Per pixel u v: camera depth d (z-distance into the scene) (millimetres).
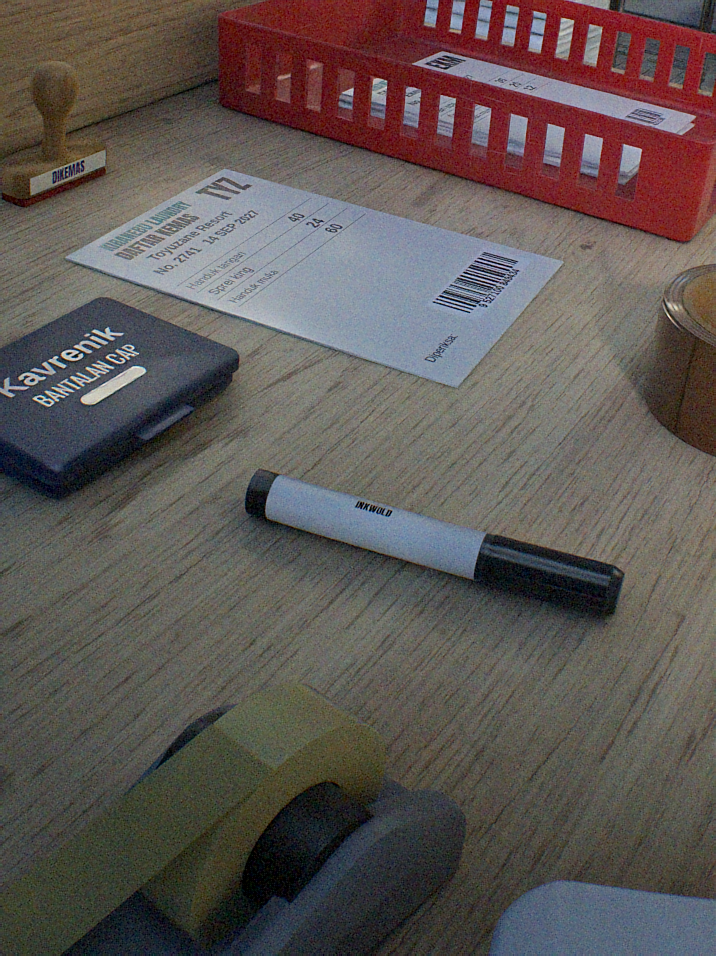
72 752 325
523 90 927
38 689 346
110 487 445
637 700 372
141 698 349
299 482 437
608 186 727
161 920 255
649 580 430
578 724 360
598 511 467
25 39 714
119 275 600
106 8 772
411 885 279
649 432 523
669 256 699
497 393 541
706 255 706
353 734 270
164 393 478
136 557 410
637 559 441
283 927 240
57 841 295
